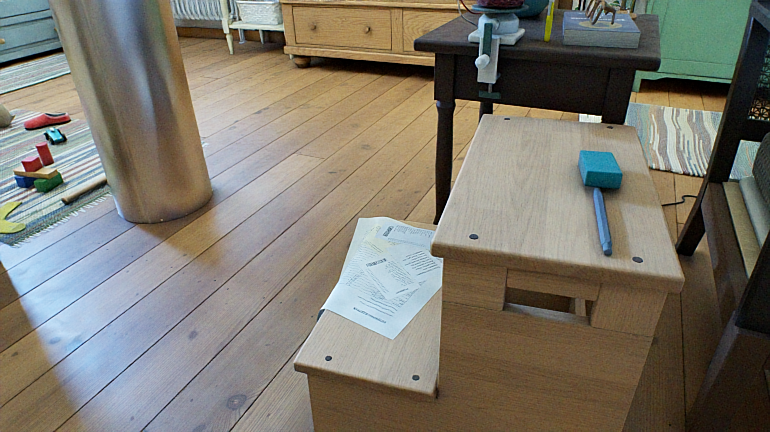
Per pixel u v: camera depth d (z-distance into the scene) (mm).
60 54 3525
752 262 801
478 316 553
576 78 826
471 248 497
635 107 2162
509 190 595
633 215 538
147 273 1246
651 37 845
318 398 722
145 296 1170
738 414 840
